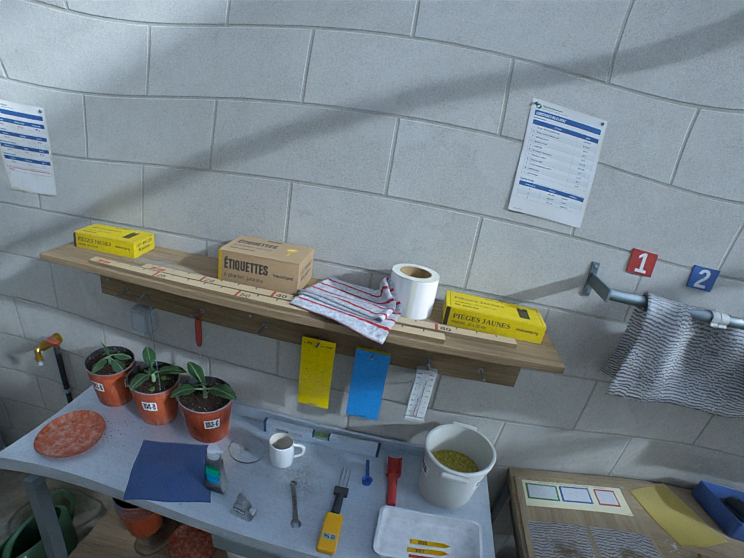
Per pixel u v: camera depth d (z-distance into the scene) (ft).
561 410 3.849
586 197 3.062
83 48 3.118
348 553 2.939
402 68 2.911
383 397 4.054
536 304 3.474
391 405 4.079
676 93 2.633
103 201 3.689
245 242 3.388
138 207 3.657
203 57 3.038
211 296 2.981
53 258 3.109
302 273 3.262
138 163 3.482
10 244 4.093
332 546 2.903
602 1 2.487
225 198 3.504
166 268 3.216
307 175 3.336
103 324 4.305
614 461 4.030
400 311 3.069
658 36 2.517
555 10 2.557
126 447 3.445
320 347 3.734
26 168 3.666
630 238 3.124
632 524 3.420
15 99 3.396
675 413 3.692
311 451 4.035
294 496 3.406
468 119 2.994
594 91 2.738
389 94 3.004
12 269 4.237
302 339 3.730
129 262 3.287
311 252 3.446
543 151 2.990
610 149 2.886
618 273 3.254
